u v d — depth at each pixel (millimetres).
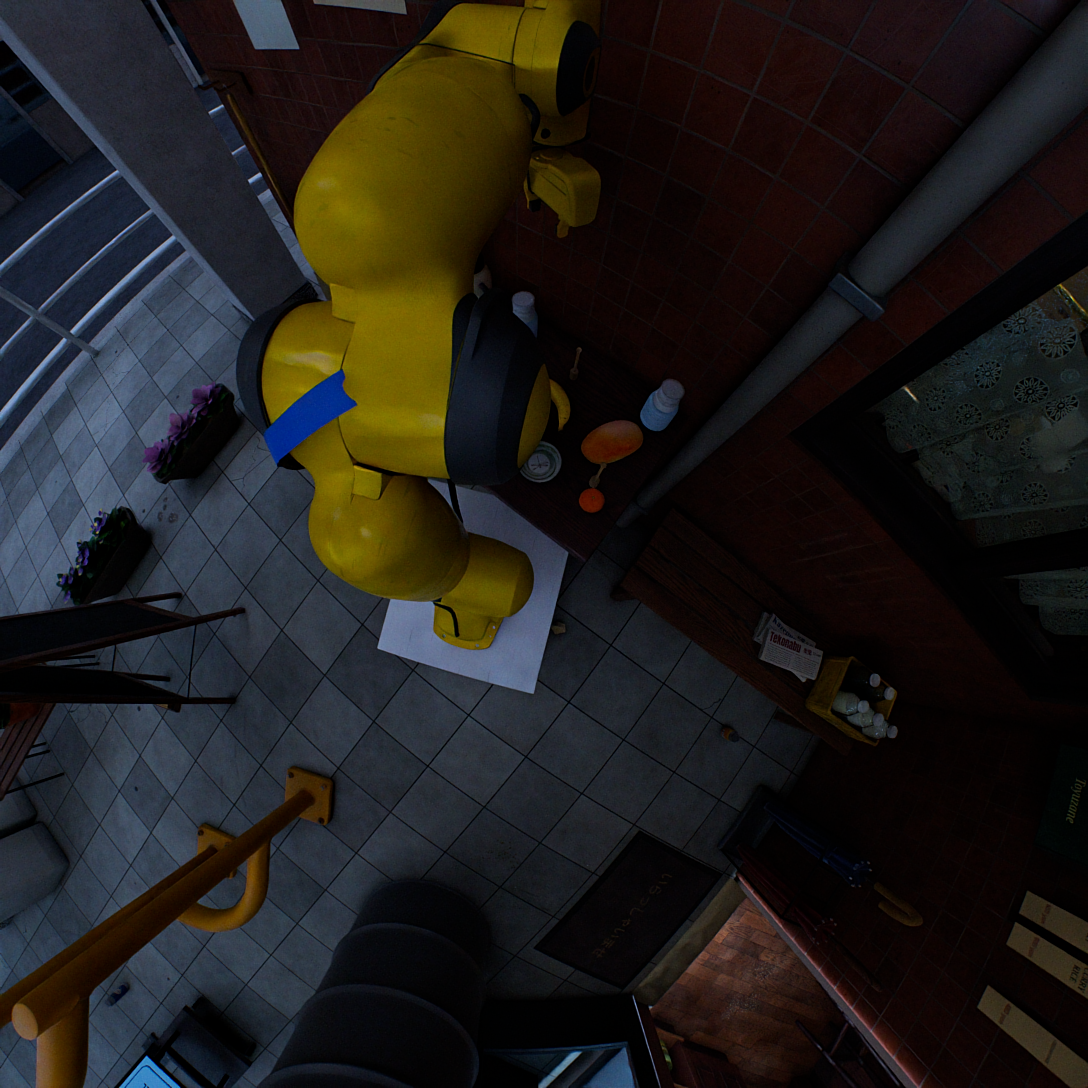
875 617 916
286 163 816
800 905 837
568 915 1192
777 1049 999
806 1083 903
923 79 163
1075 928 311
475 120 125
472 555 462
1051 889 397
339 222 118
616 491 793
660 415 763
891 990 511
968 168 167
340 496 214
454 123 119
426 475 216
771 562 1125
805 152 280
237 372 174
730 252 458
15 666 460
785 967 1137
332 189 108
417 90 110
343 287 150
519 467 224
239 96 616
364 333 163
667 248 520
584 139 351
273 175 840
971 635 646
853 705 935
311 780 1226
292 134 683
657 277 585
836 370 494
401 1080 434
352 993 625
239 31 427
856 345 436
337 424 179
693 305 589
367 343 163
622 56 289
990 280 244
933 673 874
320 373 166
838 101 219
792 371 492
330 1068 418
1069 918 328
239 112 621
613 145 408
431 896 1109
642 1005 1063
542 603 833
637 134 375
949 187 187
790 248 393
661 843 1299
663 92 307
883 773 1033
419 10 315
